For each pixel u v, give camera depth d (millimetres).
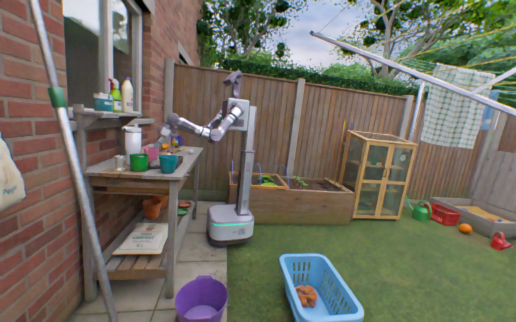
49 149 991
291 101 3030
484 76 1216
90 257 1268
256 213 2515
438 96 1205
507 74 798
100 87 1585
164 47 2577
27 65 852
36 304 984
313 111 3108
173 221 1314
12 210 836
